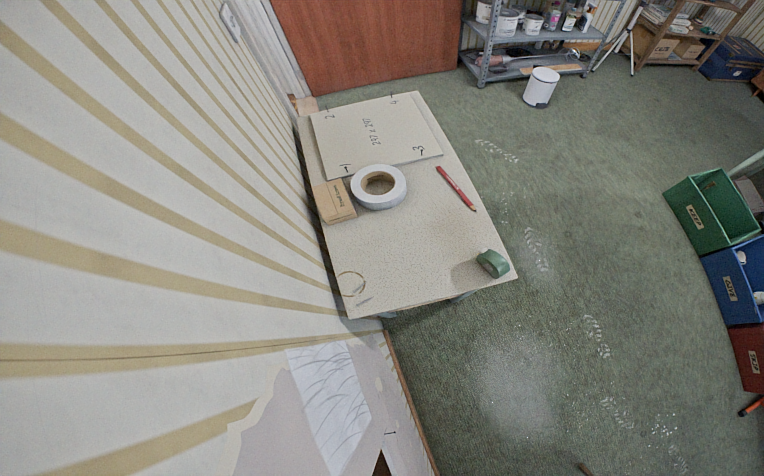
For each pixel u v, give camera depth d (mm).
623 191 1603
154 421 133
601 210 1575
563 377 1304
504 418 1264
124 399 122
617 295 1410
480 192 1667
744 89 1878
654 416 1161
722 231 1202
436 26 1592
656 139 1714
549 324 1400
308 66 1726
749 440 977
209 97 358
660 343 1295
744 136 1683
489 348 1390
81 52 137
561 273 1480
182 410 160
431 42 1725
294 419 297
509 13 1383
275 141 658
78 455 79
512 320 1425
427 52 1810
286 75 1794
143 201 199
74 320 115
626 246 1492
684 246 1454
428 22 1552
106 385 116
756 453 929
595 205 1588
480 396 1314
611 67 1987
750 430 1001
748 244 1277
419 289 685
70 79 130
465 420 1279
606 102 1848
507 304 1454
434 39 1702
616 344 1326
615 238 1513
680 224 1500
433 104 1917
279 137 707
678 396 1177
